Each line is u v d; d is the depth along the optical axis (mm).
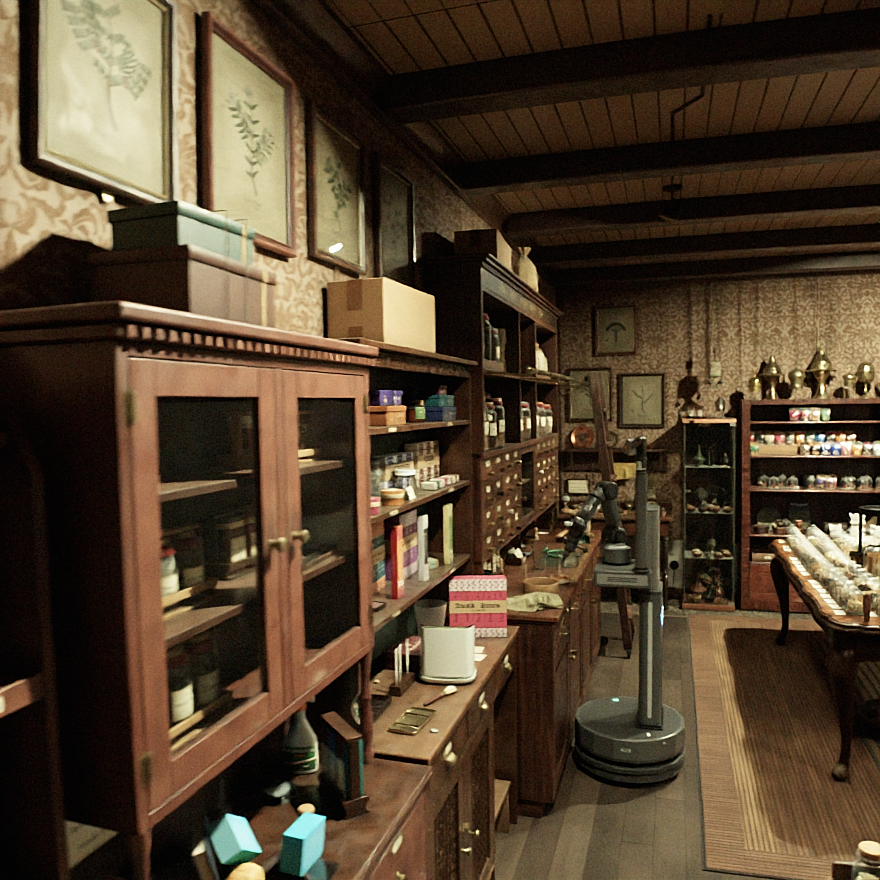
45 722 976
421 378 3043
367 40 2279
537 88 2384
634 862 2761
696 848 2835
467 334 3077
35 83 1162
